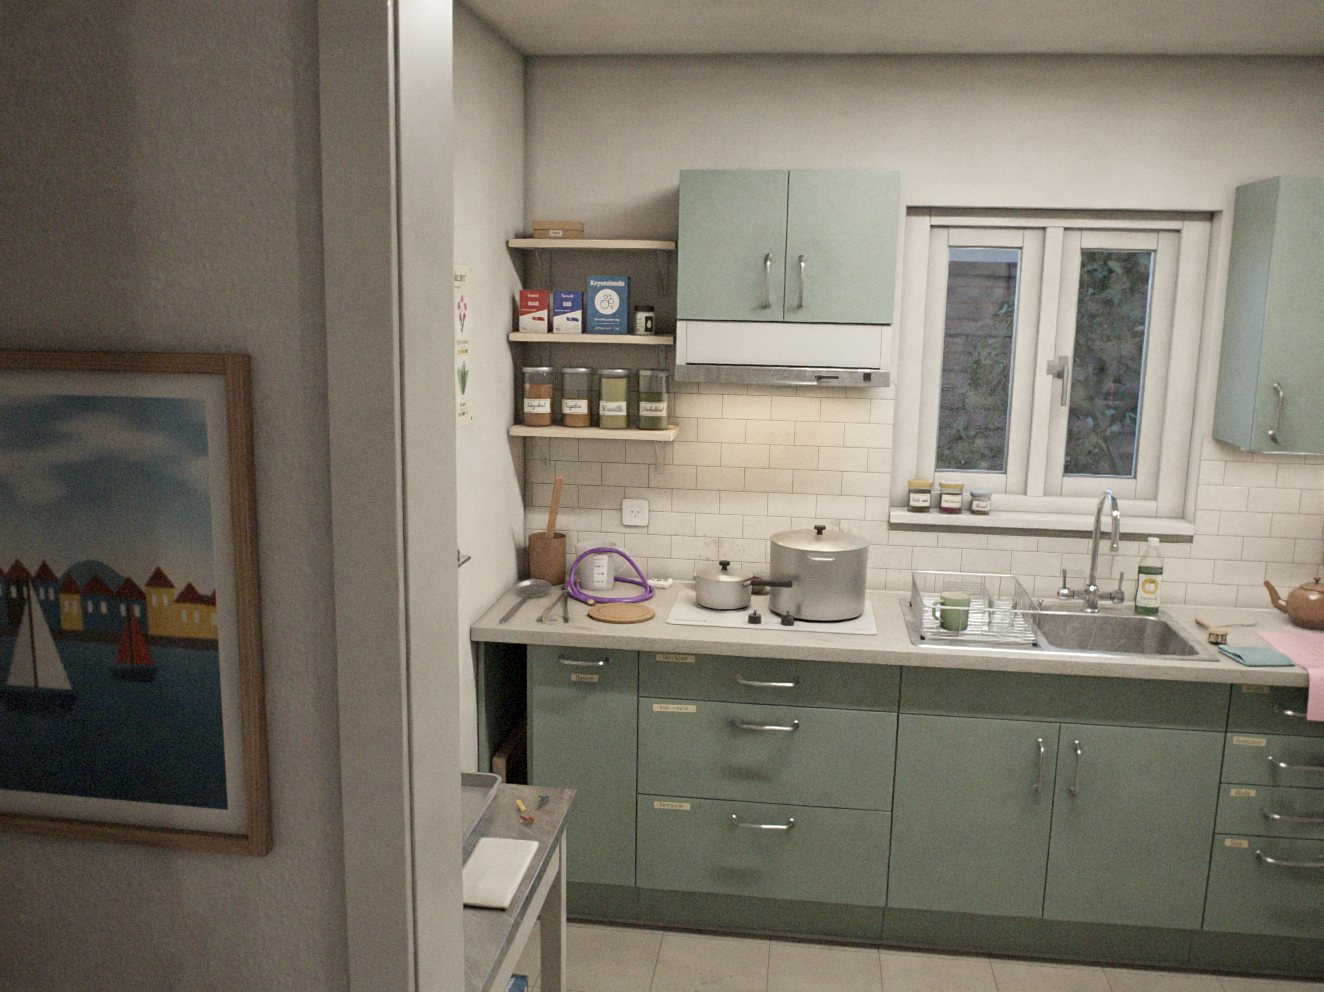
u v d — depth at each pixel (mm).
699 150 3416
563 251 3522
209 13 814
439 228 906
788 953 3180
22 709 927
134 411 868
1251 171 3227
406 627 877
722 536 3606
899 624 3217
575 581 3575
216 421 861
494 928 1820
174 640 898
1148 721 2960
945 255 3489
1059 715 2988
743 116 3383
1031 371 3516
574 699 3155
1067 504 3541
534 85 3445
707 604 3293
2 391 880
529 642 3101
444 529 952
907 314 3504
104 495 884
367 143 802
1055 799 3029
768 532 3584
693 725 3124
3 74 842
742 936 3262
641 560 3654
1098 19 2823
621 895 3313
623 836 3209
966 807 3064
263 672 897
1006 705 3001
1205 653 2986
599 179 3469
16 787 941
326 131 804
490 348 3204
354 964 920
